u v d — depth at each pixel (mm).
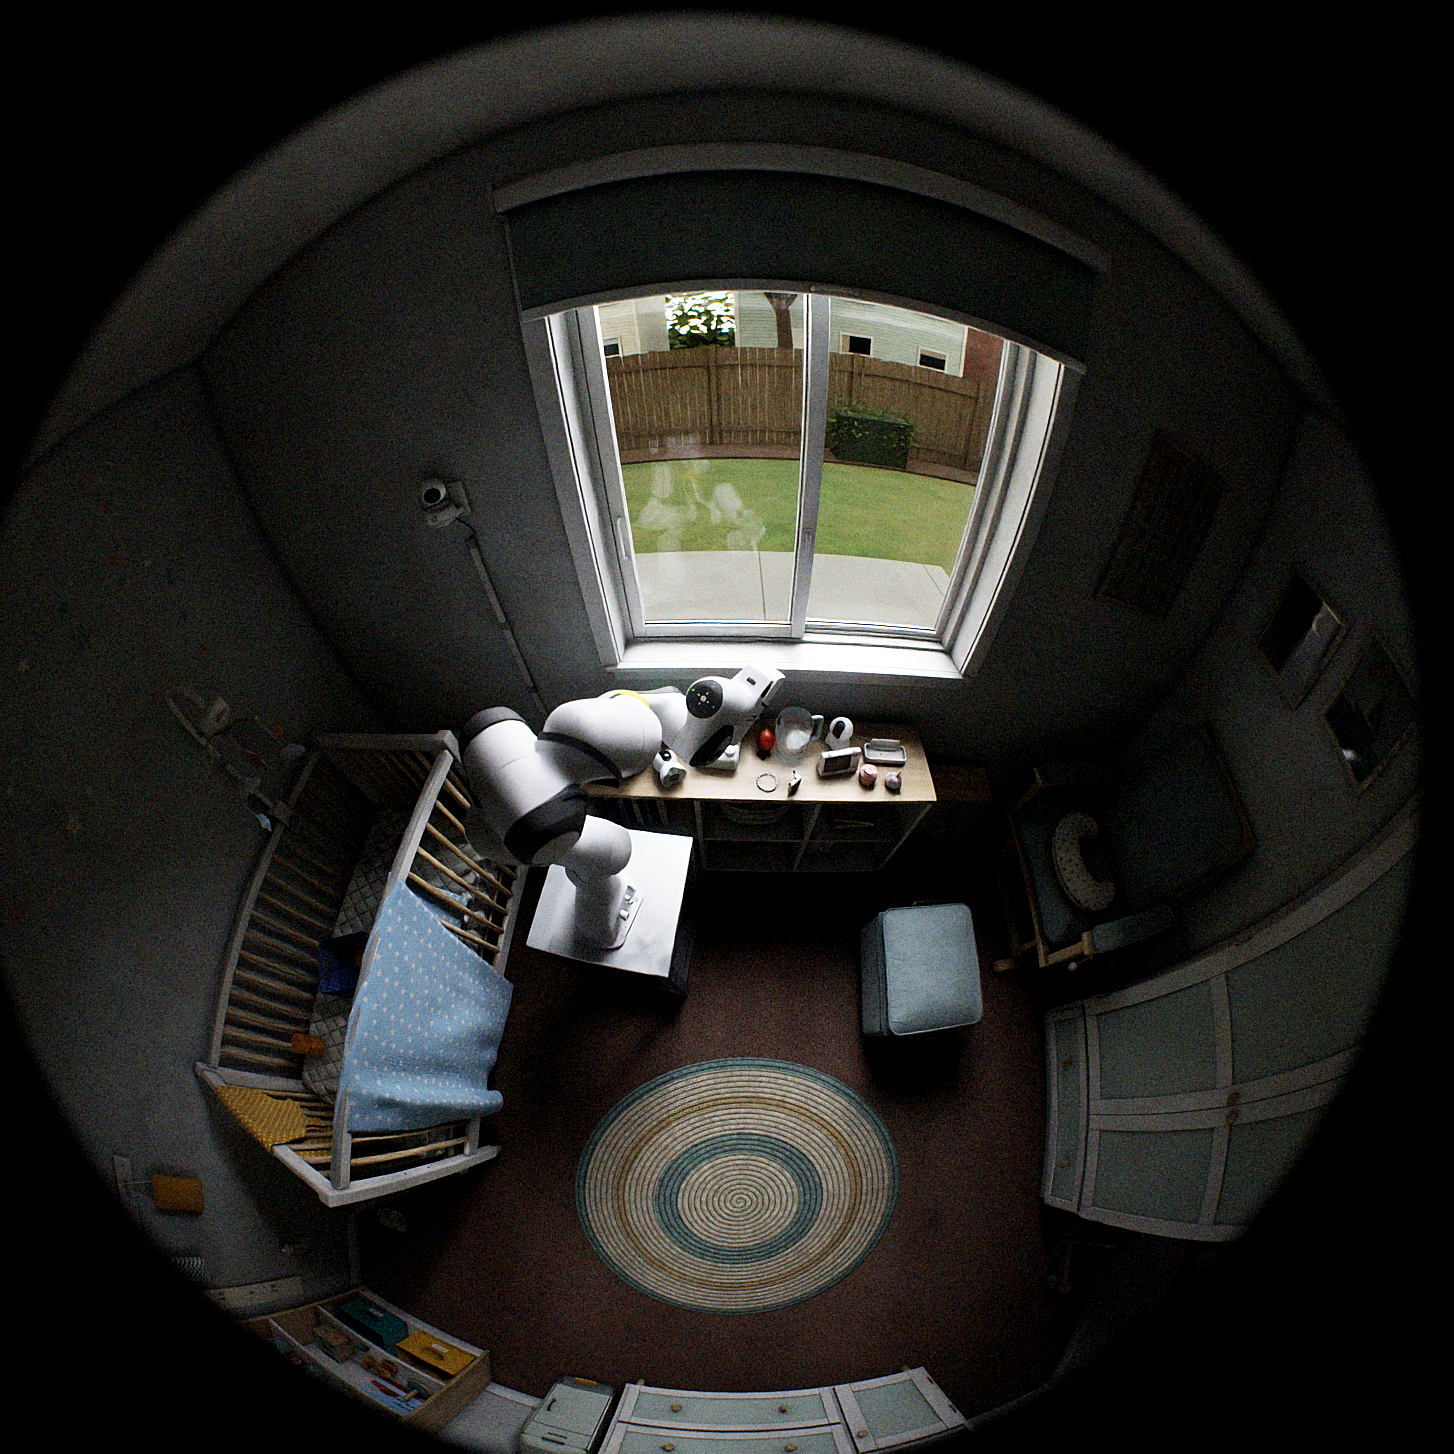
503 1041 1341
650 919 1017
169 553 452
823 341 598
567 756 488
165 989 382
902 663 1219
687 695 737
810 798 1226
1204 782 700
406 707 1548
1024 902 1510
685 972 1403
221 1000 568
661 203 299
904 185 182
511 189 220
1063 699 1195
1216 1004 343
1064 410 482
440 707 1534
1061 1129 730
